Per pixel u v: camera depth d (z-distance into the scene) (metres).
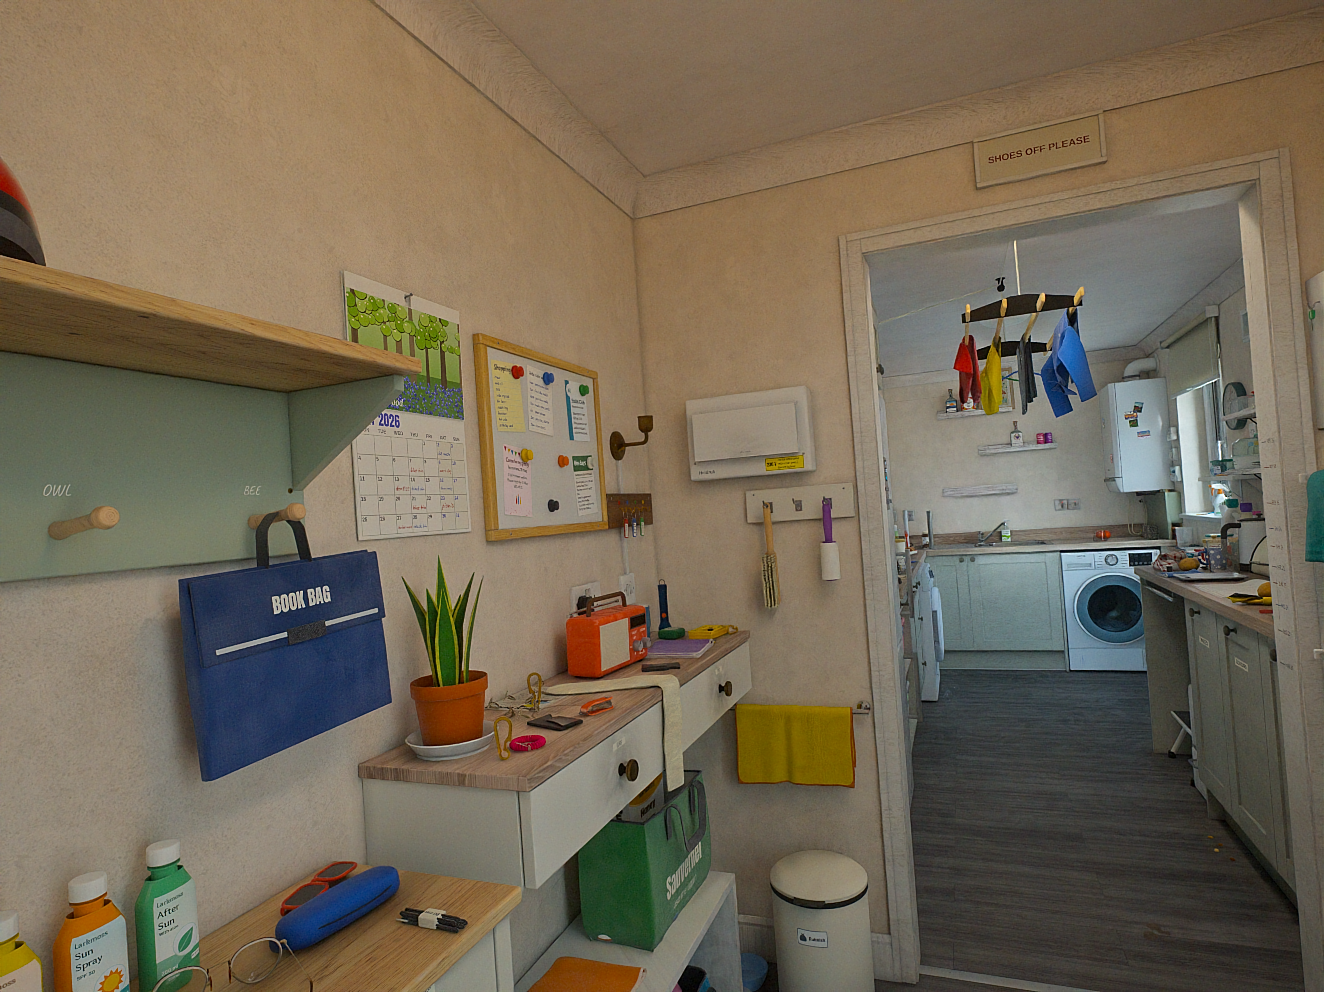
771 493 2.155
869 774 2.078
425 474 1.330
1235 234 3.147
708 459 2.137
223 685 0.854
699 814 1.725
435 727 1.141
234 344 0.778
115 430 0.832
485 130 1.597
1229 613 2.360
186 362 0.840
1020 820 2.981
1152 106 1.818
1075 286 3.796
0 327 0.666
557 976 1.475
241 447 0.977
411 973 0.794
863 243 2.061
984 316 2.756
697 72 1.712
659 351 2.298
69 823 0.778
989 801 3.184
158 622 0.878
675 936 1.600
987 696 4.807
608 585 1.988
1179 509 5.030
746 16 1.528
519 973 1.492
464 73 1.525
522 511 1.596
